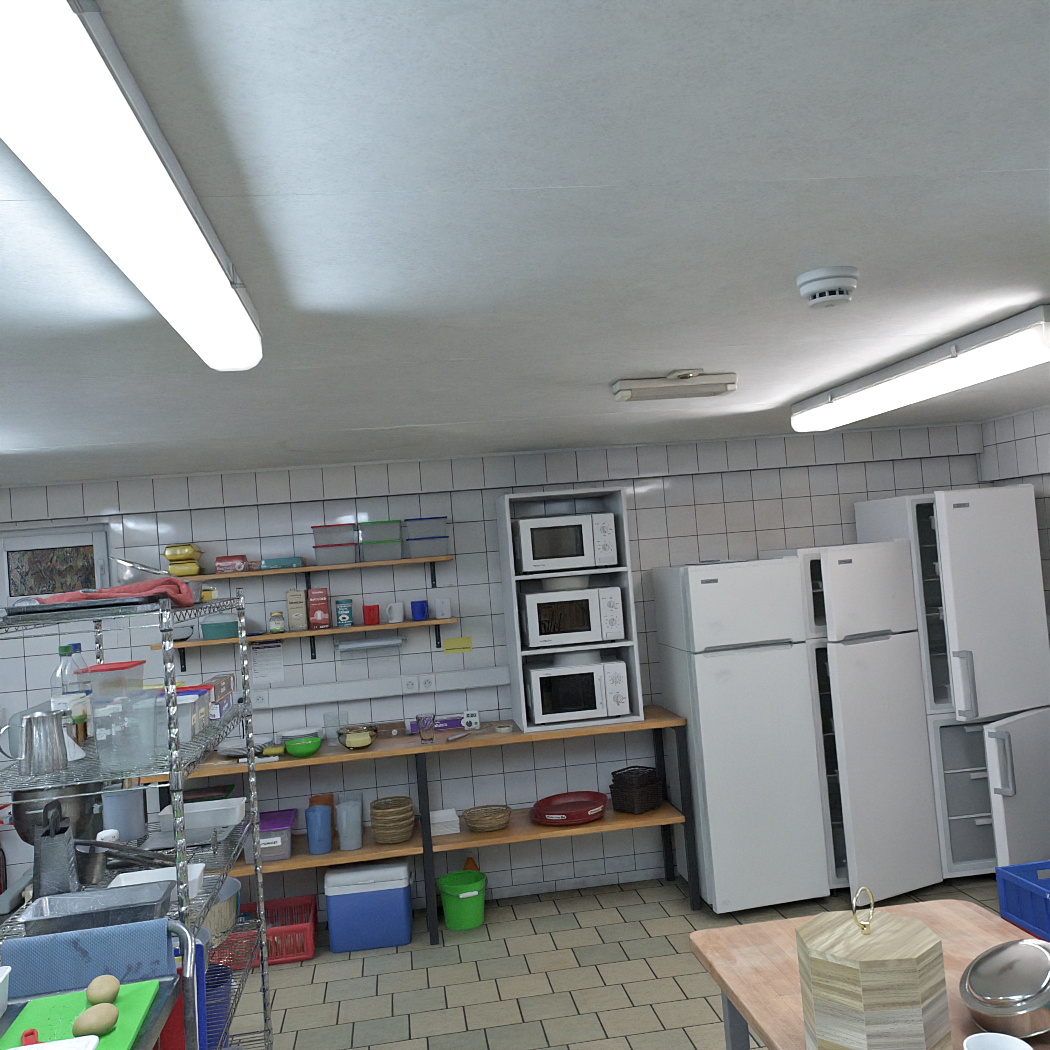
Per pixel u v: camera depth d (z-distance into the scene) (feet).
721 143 4.379
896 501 15.943
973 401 14.733
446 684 16.370
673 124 4.140
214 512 16.160
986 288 7.568
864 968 4.918
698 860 15.437
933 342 9.637
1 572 15.929
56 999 6.849
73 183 3.342
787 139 4.398
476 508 16.723
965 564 14.959
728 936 6.965
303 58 3.381
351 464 16.187
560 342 8.222
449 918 15.336
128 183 3.423
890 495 17.702
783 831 15.038
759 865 14.926
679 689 15.741
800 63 3.706
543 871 16.627
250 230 4.998
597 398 11.433
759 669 15.076
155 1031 6.367
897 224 5.771
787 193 5.088
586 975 13.312
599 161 4.464
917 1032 4.904
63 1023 6.463
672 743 16.396
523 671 16.214
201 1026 8.275
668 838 16.746
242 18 3.117
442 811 15.785
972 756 16.446
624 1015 12.109
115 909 7.728
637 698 15.616
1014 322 8.634
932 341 9.580
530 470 16.604
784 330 8.480
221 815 10.788
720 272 6.474
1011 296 7.917
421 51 3.393
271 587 16.231
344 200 4.681
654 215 5.252
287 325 6.951
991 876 15.870
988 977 5.510
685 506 17.202
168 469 15.159
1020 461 16.719
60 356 7.367
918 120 4.321
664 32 3.399
